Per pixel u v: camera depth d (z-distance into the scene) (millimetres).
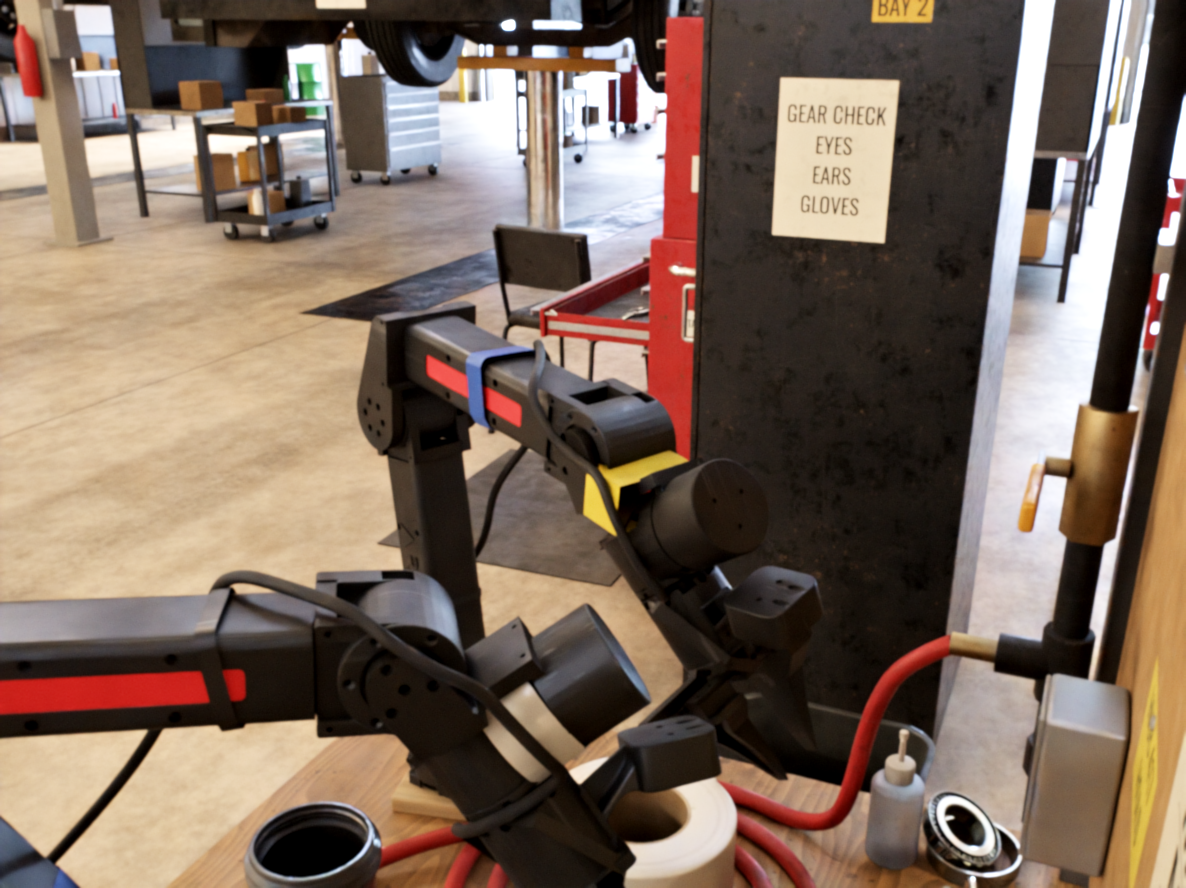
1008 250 2294
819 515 2336
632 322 3202
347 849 865
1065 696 728
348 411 4921
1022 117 2129
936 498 2228
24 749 2625
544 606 3285
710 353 2309
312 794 1093
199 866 999
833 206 2114
